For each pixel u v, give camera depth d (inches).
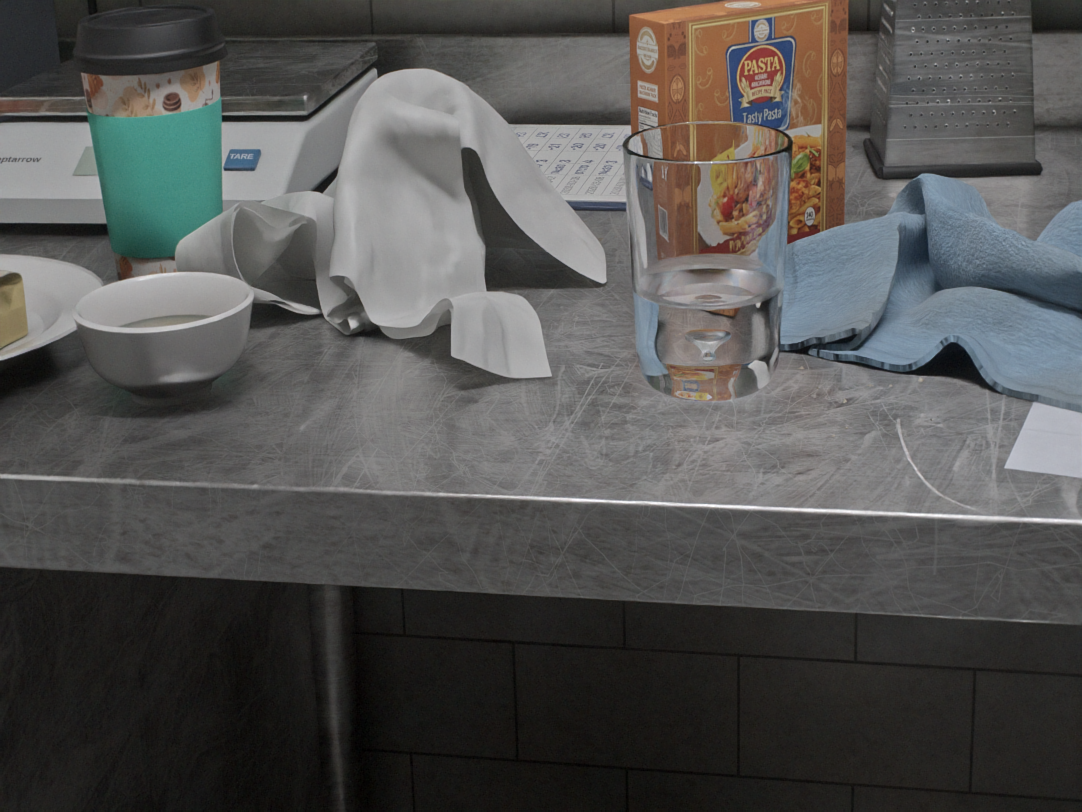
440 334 38.42
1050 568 29.09
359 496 31.09
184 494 31.73
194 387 34.86
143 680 46.89
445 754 64.50
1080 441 31.70
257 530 31.65
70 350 38.43
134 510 32.01
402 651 63.70
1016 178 48.26
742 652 61.23
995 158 48.48
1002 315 36.02
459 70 56.62
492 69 56.41
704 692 61.90
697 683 61.86
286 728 58.49
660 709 62.40
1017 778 60.57
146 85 40.01
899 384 34.63
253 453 32.76
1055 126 53.54
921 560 29.47
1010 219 44.70
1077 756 59.95
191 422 34.30
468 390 35.27
